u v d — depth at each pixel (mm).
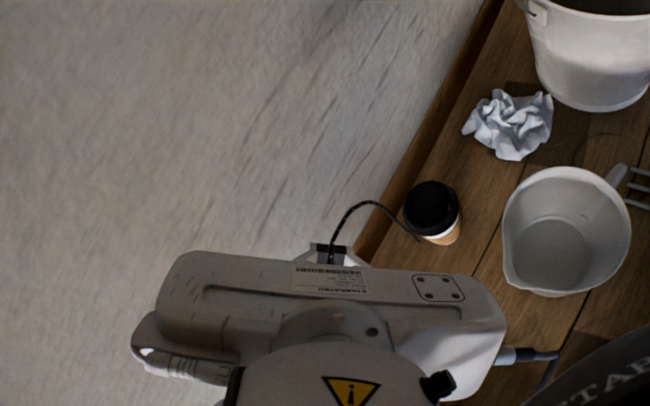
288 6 278
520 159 415
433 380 107
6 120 164
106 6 180
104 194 230
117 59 200
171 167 263
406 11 395
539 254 374
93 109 202
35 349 222
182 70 237
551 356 165
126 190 242
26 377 222
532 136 416
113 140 220
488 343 151
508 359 162
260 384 105
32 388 228
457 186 465
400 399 96
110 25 187
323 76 342
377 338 160
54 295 224
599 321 315
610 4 372
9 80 157
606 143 368
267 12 266
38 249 205
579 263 344
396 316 175
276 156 340
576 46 299
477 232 429
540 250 375
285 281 194
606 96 349
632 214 328
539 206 355
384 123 454
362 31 355
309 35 307
